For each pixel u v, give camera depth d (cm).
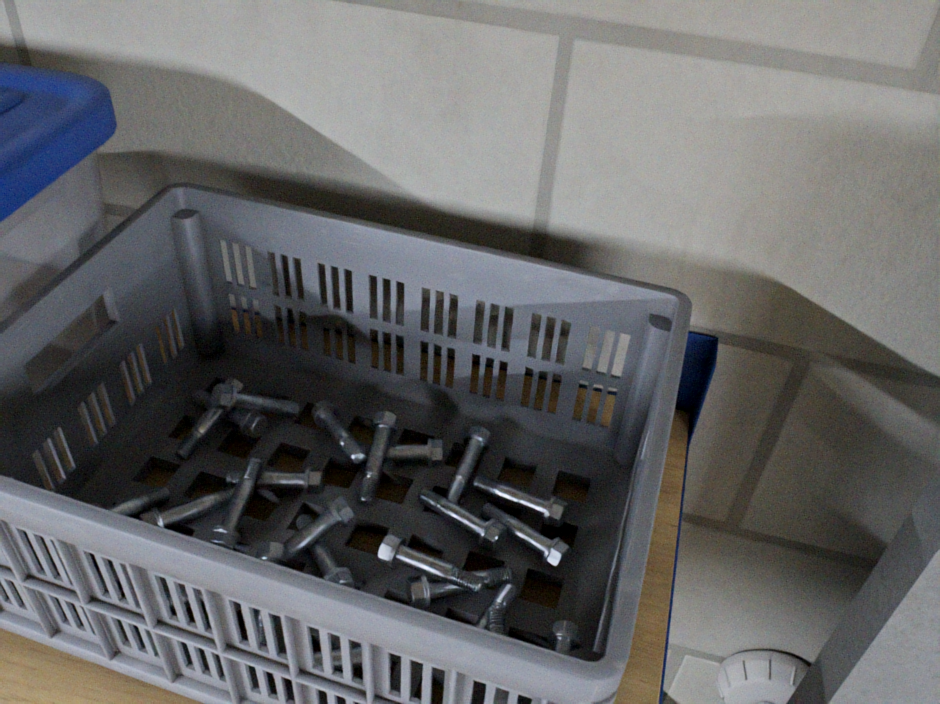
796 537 78.9
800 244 60.1
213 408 64.1
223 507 59.9
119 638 48.4
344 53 60.5
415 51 58.9
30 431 53.4
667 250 63.4
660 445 45.0
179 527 59.1
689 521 81.8
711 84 54.7
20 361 51.0
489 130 61.3
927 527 48.8
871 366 65.1
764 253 61.3
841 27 50.5
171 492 60.7
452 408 68.6
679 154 58.3
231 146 68.3
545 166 62.0
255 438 65.8
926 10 48.6
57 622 49.9
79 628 49.6
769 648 90.9
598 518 61.1
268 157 68.0
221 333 71.7
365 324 65.8
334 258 62.6
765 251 61.2
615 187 61.3
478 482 61.7
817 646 88.5
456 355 64.9
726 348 67.7
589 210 63.0
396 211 68.0
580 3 53.8
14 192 48.6
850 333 63.5
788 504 76.5
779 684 88.1
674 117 56.8
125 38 64.5
